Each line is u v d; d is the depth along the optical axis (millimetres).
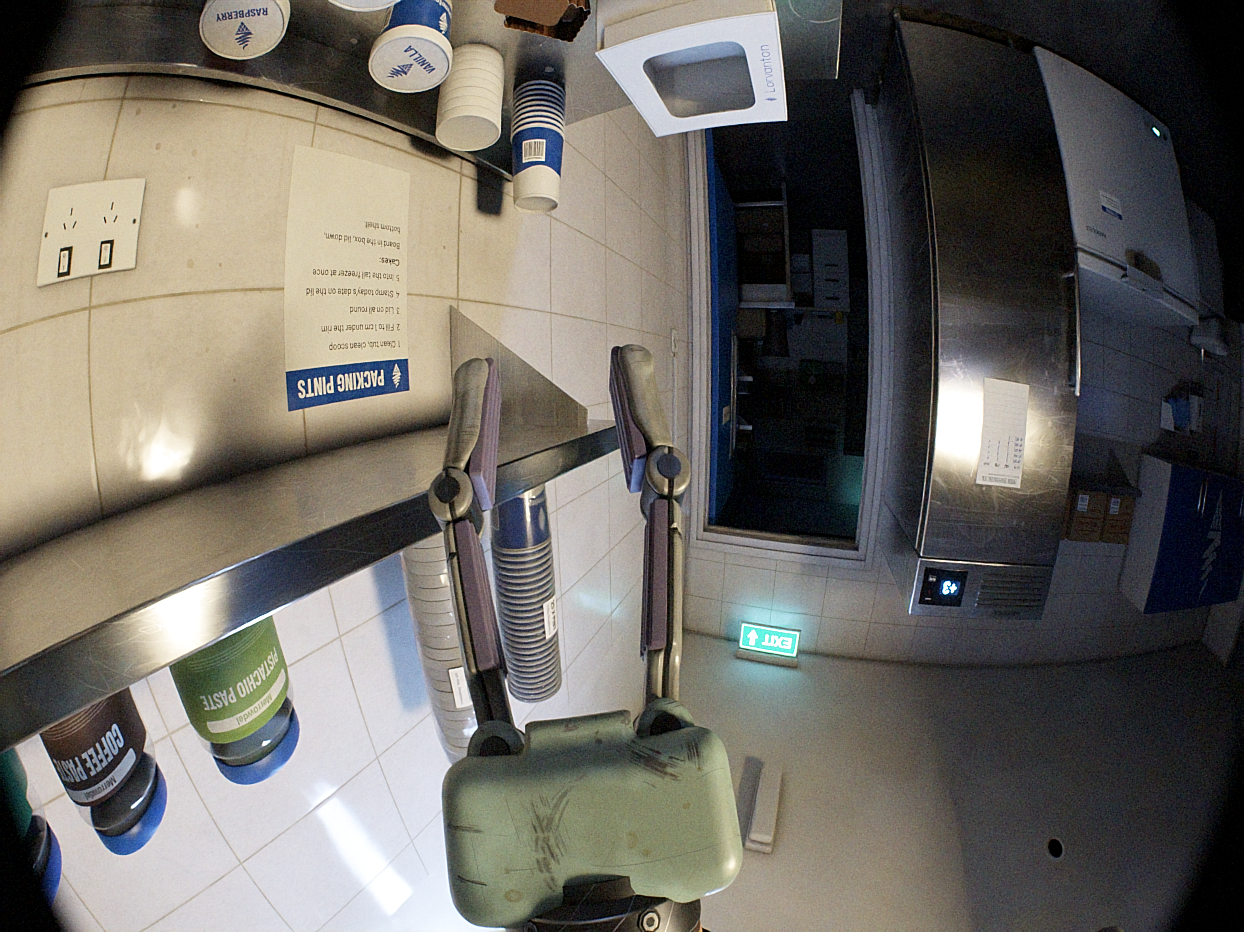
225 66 167
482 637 75
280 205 316
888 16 854
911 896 670
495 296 722
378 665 509
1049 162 590
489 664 73
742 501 4589
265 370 337
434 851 575
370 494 250
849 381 4096
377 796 475
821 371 4135
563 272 932
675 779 57
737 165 2497
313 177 349
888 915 652
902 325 1374
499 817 51
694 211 1893
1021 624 1348
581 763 58
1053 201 622
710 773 58
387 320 505
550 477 406
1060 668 1162
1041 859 457
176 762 181
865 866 842
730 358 2501
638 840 51
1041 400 791
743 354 4303
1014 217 734
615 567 1334
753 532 2092
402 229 504
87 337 105
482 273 681
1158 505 607
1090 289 709
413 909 495
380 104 389
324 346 413
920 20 786
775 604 2043
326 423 428
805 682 1780
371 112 382
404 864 501
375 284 476
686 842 51
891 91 1045
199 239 224
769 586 2045
